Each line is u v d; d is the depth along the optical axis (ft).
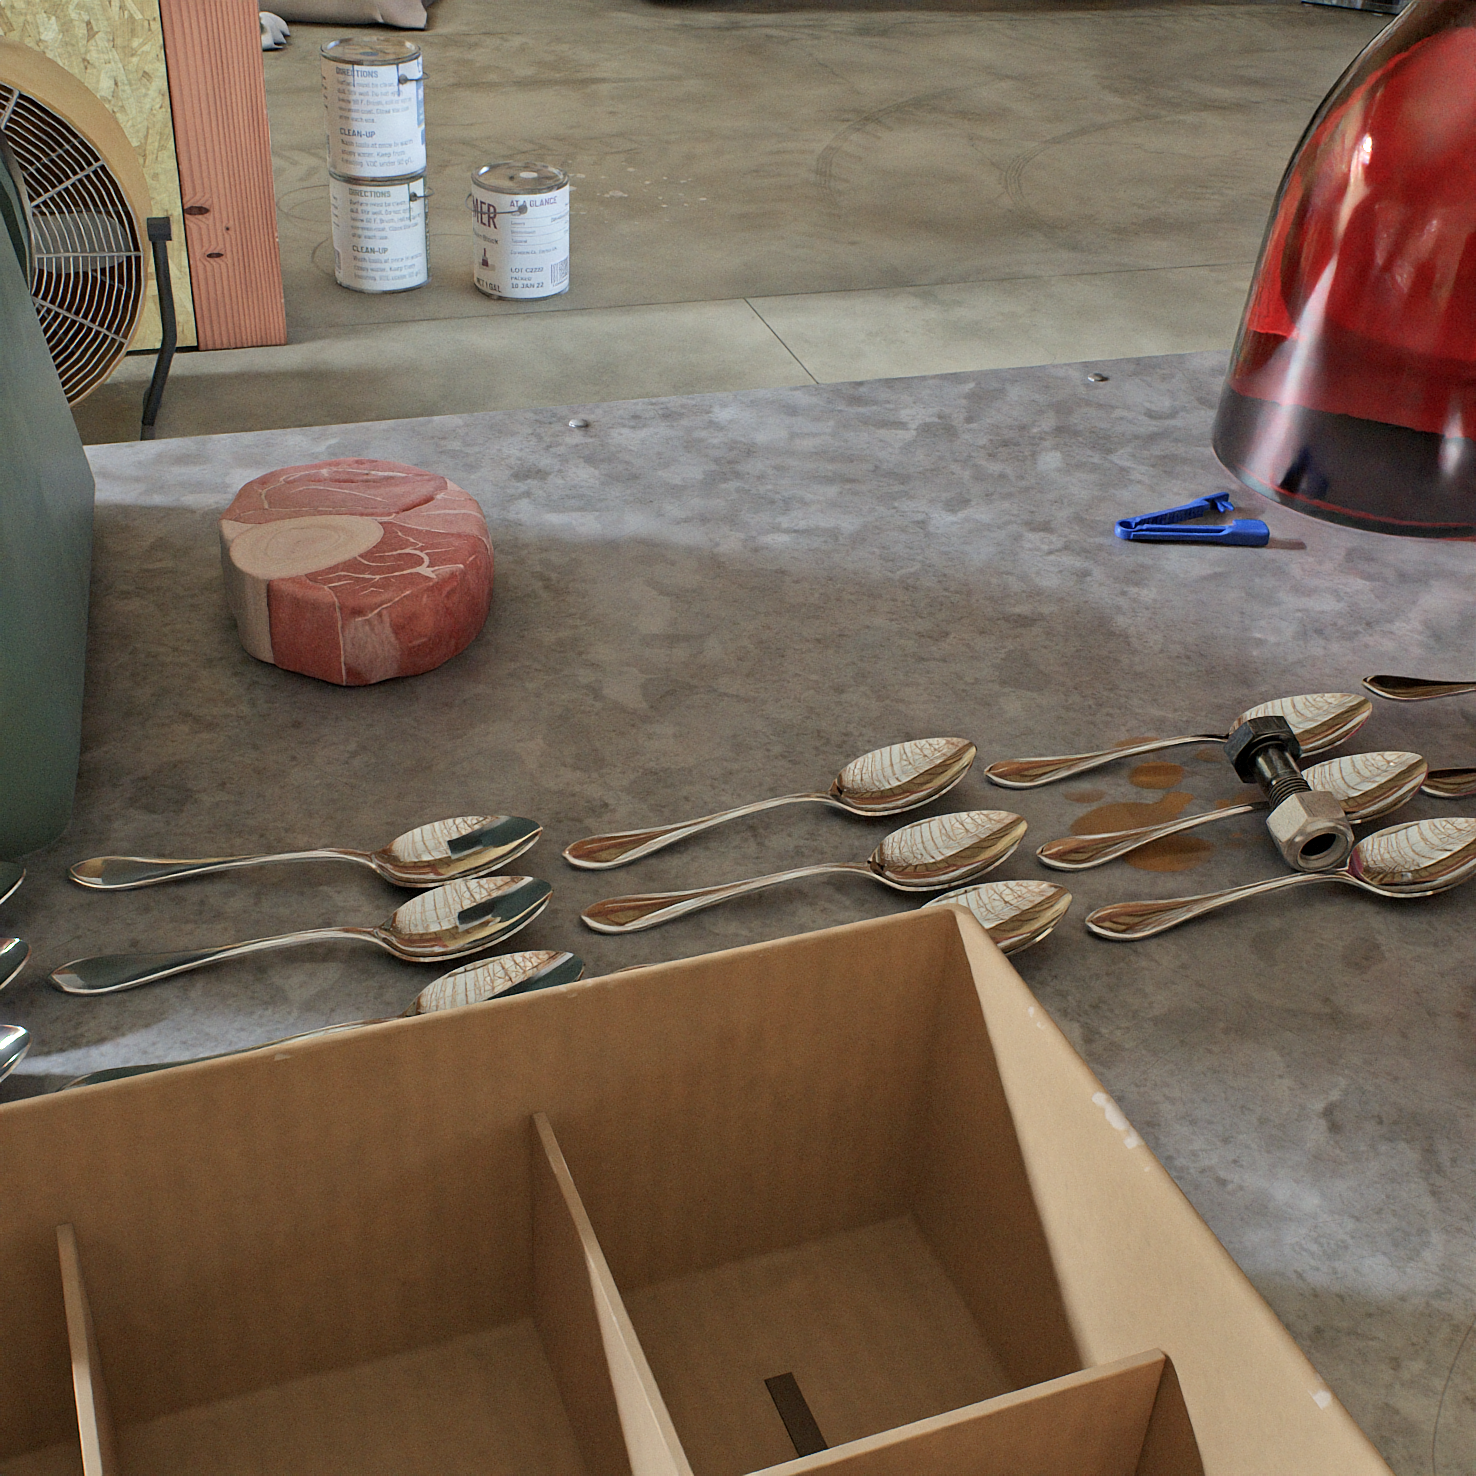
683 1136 1.368
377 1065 1.224
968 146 13.769
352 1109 1.236
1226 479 2.727
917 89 14.985
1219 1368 1.106
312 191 12.176
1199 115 14.788
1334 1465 1.011
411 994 1.727
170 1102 1.177
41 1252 1.204
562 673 2.197
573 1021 1.267
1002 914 1.838
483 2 16.608
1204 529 2.549
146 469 2.573
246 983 1.728
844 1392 1.378
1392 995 1.798
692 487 2.615
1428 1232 1.553
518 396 9.692
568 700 2.150
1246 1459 1.094
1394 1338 1.461
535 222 10.540
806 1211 1.467
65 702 1.885
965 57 15.901
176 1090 1.174
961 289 11.317
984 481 2.680
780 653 2.260
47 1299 1.228
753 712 2.150
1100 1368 1.147
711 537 2.496
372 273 10.692
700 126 13.831
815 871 1.867
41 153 8.484
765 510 2.569
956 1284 1.455
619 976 1.268
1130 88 15.351
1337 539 2.587
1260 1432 1.075
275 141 13.003
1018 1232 1.335
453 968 1.760
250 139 9.443
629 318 10.655
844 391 2.917
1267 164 13.789
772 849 1.938
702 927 1.828
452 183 12.457
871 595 2.389
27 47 8.206
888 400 2.897
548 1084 1.290
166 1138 1.192
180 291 9.740
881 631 2.316
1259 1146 1.624
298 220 11.709
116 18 8.950
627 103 14.228
